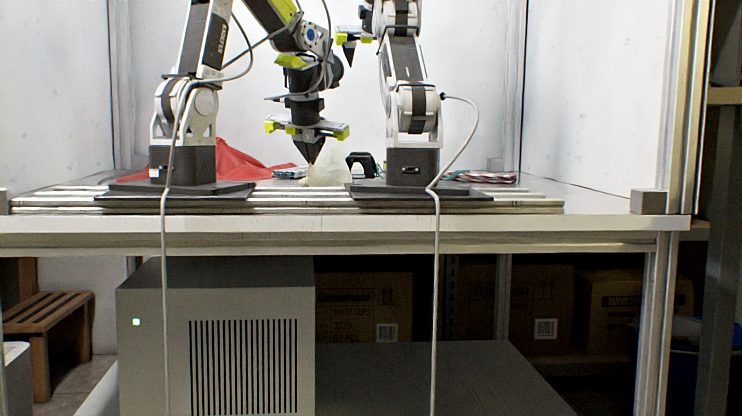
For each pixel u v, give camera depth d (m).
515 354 1.688
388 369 1.574
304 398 1.201
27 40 1.140
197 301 1.155
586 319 2.057
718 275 1.161
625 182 1.185
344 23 1.686
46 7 1.212
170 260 1.370
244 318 1.168
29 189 1.148
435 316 0.888
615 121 1.219
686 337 1.687
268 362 1.184
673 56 0.957
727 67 2.016
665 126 0.971
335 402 1.387
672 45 0.954
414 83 0.988
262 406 1.195
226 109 1.684
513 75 1.706
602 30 1.273
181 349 1.164
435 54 1.723
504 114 1.744
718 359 1.182
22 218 0.869
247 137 1.701
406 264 2.048
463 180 1.427
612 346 2.060
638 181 1.138
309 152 1.246
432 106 0.977
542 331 2.017
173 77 0.965
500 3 1.727
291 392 1.197
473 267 1.964
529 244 0.961
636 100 1.147
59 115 1.273
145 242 0.908
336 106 1.712
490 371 1.571
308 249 0.926
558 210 0.958
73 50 1.349
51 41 1.234
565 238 0.964
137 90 1.658
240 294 1.161
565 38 1.442
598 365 1.992
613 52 1.225
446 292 1.903
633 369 1.802
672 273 0.989
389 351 1.697
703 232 1.968
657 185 0.989
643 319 1.020
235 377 1.181
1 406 0.933
